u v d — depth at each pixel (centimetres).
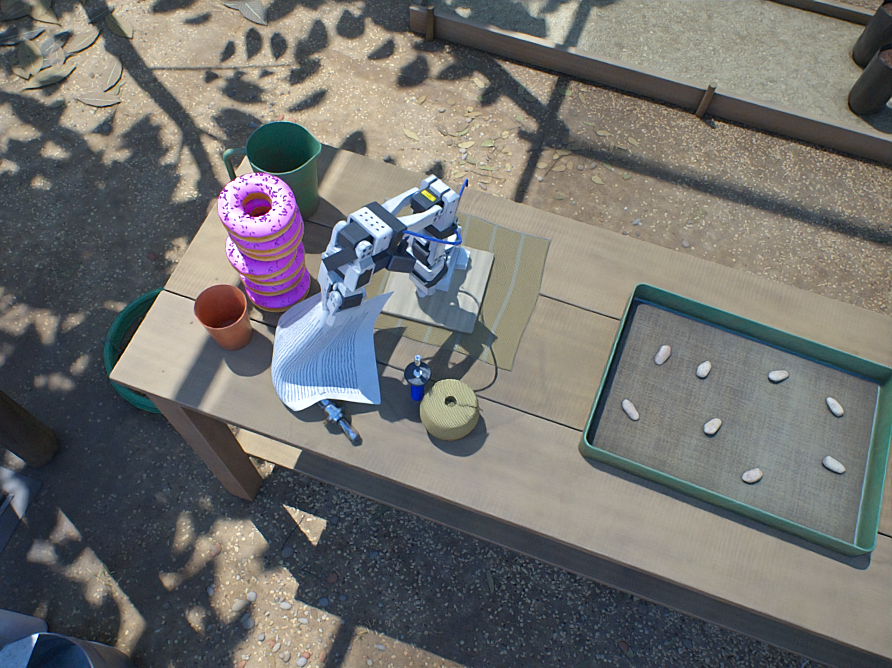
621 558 108.0
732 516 111.1
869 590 107.1
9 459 185.4
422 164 228.0
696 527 110.2
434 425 109.6
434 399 110.1
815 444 115.4
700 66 241.8
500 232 131.5
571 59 239.7
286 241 105.9
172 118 233.2
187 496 182.6
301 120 234.2
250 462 170.9
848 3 263.5
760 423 116.6
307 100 237.8
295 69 243.3
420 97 239.2
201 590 173.3
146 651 167.4
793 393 119.0
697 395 118.4
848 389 119.5
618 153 231.3
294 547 178.0
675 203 224.2
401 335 122.4
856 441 115.8
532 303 125.6
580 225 132.9
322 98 238.3
